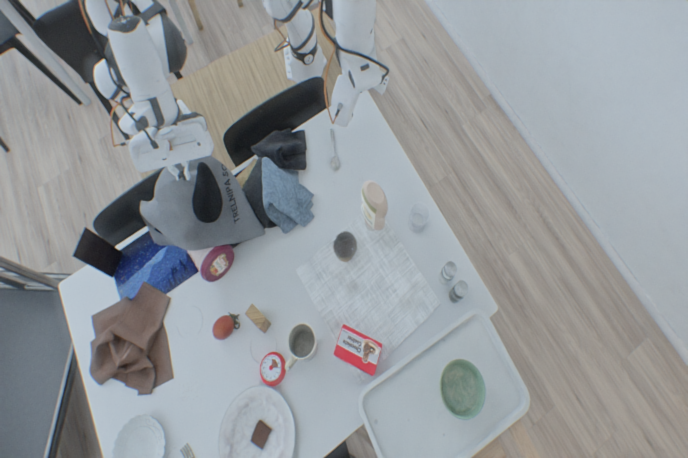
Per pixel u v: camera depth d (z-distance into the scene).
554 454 1.694
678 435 1.710
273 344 1.112
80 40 1.538
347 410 1.057
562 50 1.719
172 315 1.141
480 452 1.194
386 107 2.240
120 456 1.015
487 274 1.938
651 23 1.351
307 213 1.217
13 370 1.547
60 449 1.728
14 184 2.125
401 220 1.220
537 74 1.903
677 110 1.391
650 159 1.558
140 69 0.813
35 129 2.229
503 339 1.843
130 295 1.160
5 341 1.582
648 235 1.709
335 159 1.283
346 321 1.126
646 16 1.357
